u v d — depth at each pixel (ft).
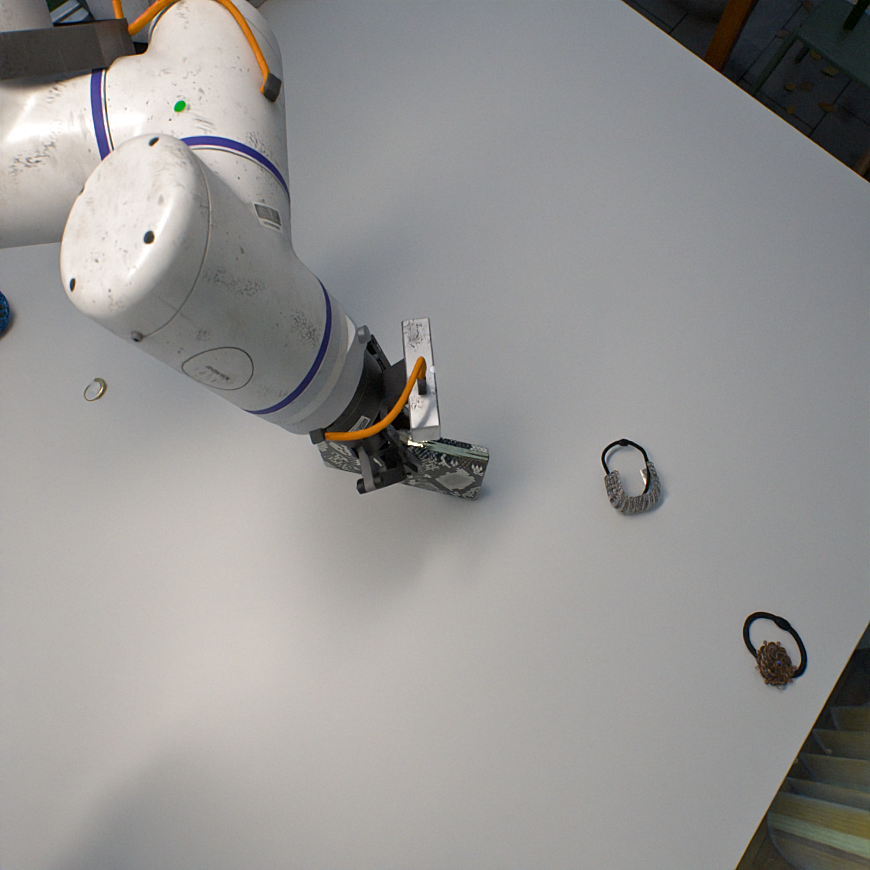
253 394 1.320
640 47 3.115
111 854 1.922
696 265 2.692
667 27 7.338
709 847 1.968
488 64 3.050
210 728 2.046
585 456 2.391
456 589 2.215
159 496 2.298
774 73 7.135
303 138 2.868
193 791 1.984
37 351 2.480
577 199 2.792
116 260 1.018
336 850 1.941
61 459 2.335
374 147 2.860
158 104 1.281
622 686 2.121
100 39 1.271
